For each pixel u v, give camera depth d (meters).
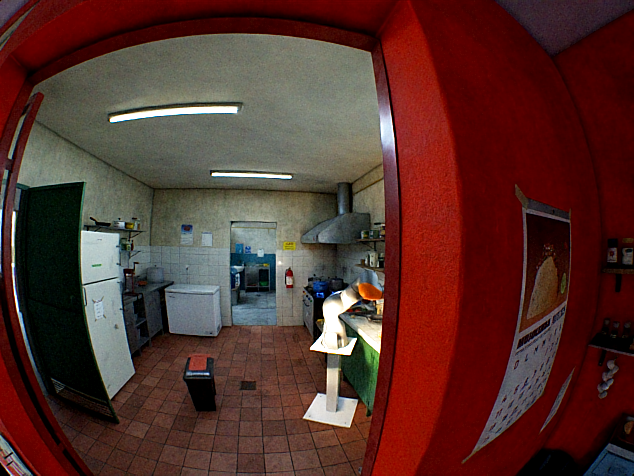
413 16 0.211
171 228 3.723
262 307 5.380
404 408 0.236
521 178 0.229
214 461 0.915
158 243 3.638
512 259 0.212
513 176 0.222
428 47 0.204
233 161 2.644
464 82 0.212
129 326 2.006
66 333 0.859
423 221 0.248
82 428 0.572
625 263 0.295
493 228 0.202
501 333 0.204
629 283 0.286
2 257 0.147
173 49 0.770
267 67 1.073
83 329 0.918
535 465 0.319
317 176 3.374
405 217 0.285
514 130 0.236
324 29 0.299
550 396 0.300
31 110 0.176
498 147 0.217
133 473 0.486
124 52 0.640
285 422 1.522
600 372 0.307
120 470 0.443
